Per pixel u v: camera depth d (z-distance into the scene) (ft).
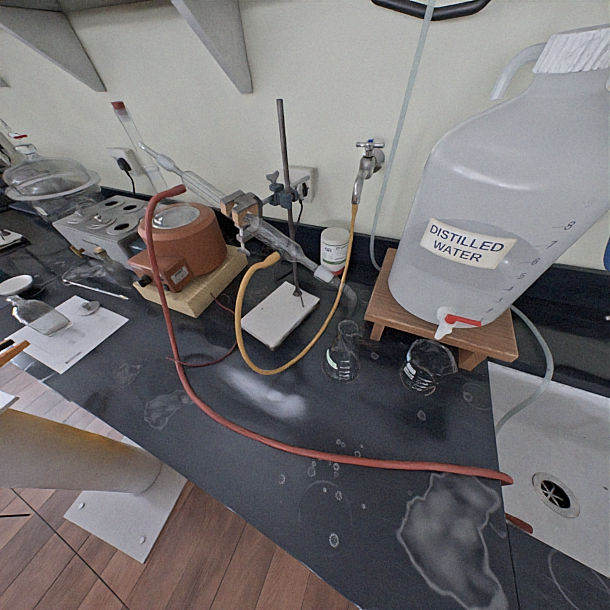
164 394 1.679
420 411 1.489
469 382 1.594
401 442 1.382
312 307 2.062
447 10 1.234
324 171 2.110
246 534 3.276
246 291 2.355
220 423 1.500
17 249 3.178
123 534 3.359
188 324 2.109
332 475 1.299
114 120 2.754
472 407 1.489
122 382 1.768
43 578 3.207
